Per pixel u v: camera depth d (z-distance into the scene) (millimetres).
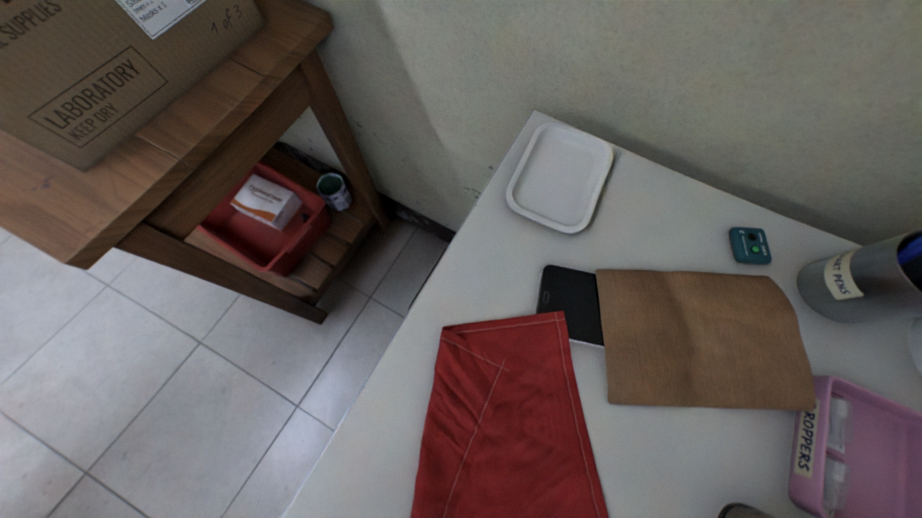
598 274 372
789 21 304
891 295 310
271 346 1126
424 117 680
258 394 1076
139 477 1003
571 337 352
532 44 432
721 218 411
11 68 358
